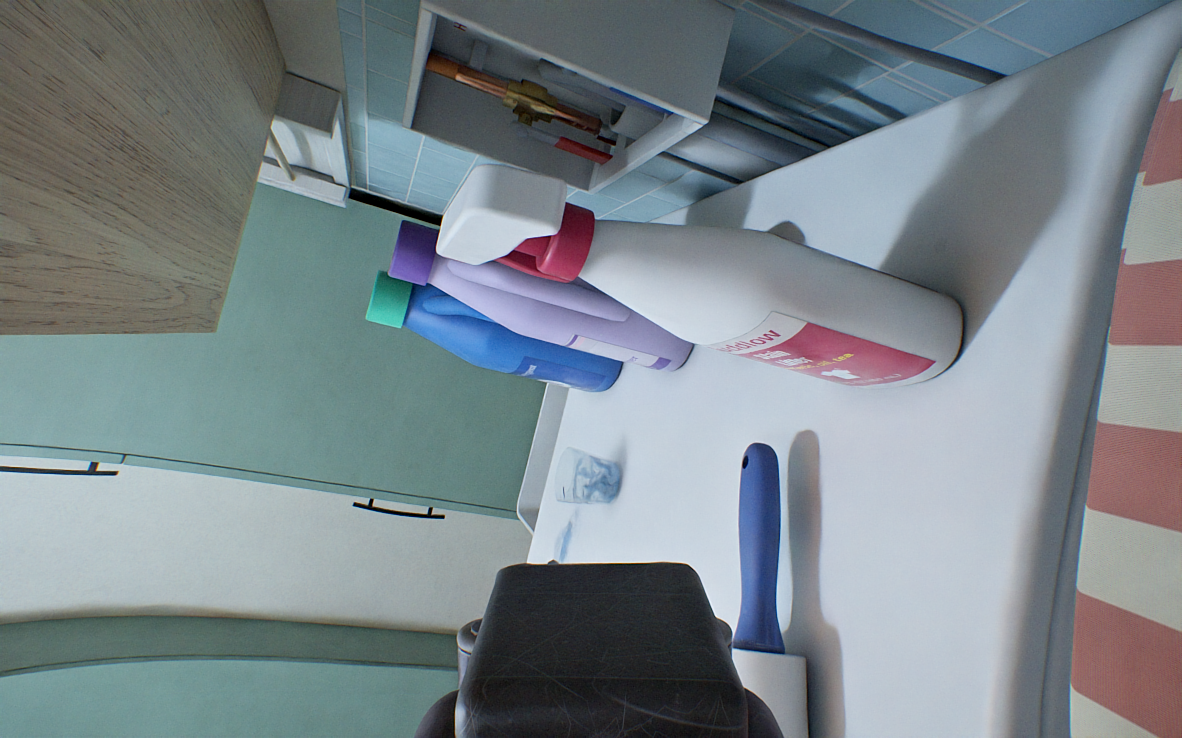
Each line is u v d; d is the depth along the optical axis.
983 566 0.296
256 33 0.648
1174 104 0.241
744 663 0.357
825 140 0.554
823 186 0.474
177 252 0.573
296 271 1.356
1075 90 0.315
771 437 0.458
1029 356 0.299
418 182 1.215
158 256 0.531
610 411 0.752
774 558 0.388
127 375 1.270
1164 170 0.236
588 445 0.792
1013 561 0.285
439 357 1.457
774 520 0.393
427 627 1.874
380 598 1.828
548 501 0.884
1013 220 0.324
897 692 0.321
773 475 0.404
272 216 1.339
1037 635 0.283
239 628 1.661
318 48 0.727
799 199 0.498
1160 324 0.223
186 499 1.666
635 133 0.576
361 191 1.424
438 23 0.588
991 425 0.308
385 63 0.719
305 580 1.763
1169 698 0.205
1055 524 0.286
